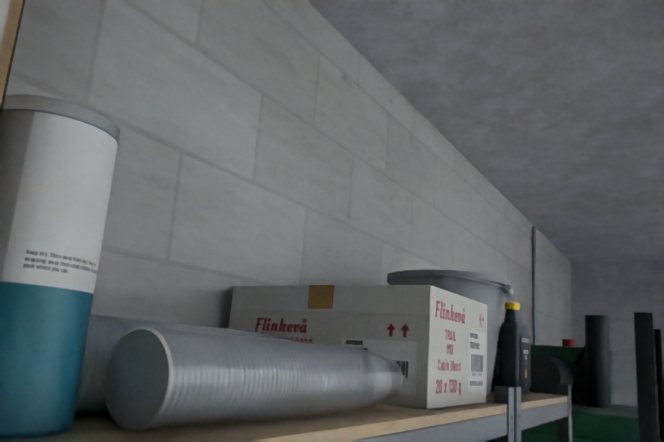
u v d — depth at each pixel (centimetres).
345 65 155.2
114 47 90.7
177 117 101.4
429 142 205.5
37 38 79.7
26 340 38.5
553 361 242.7
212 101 109.4
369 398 69.0
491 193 270.7
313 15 142.4
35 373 38.6
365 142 162.8
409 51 160.0
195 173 104.5
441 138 216.3
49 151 41.1
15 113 41.3
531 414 120.2
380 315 89.4
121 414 45.8
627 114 189.1
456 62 164.1
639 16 137.0
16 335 38.3
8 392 37.5
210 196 107.5
